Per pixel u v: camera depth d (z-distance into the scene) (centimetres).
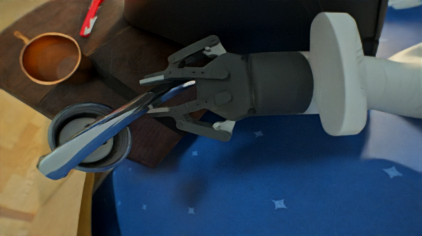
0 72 11.0
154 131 33.2
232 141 34.0
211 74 12.0
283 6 9.6
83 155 8.7
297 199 16.6
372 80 6.6
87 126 9.7
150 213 30.5
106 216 39.4
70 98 20.5
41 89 16.5
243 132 34.0
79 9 15.2
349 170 14.3
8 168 35.5
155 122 32.7
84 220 23.2
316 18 5.1
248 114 12.9
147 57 27.2
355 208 10.4
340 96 5.3
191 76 12.7
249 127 33.9
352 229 8.9
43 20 12.4
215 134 13.9
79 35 17.5
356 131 5.2
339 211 11.5
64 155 7.4
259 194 21.0
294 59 8.6
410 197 6.9
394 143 11.4
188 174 34.2
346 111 5.0
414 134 9.8
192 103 13.3
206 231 20.1
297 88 8.7
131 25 22.5
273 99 9.8
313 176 17.6
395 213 7.0
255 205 19.8
